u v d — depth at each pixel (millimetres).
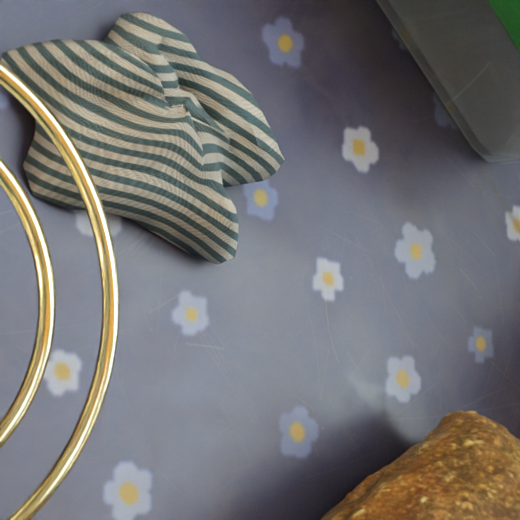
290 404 358
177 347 334
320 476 362
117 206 315
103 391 122
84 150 302
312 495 359
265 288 358
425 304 403
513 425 425
